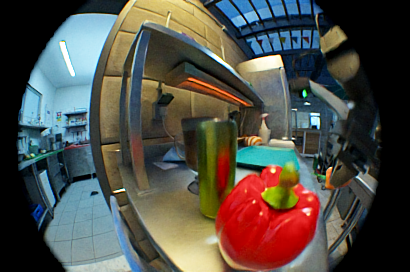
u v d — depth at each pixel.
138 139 0.193
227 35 1.091
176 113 0.645
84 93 1.719
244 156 0.453
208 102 0.853
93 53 0.858
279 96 0.849
